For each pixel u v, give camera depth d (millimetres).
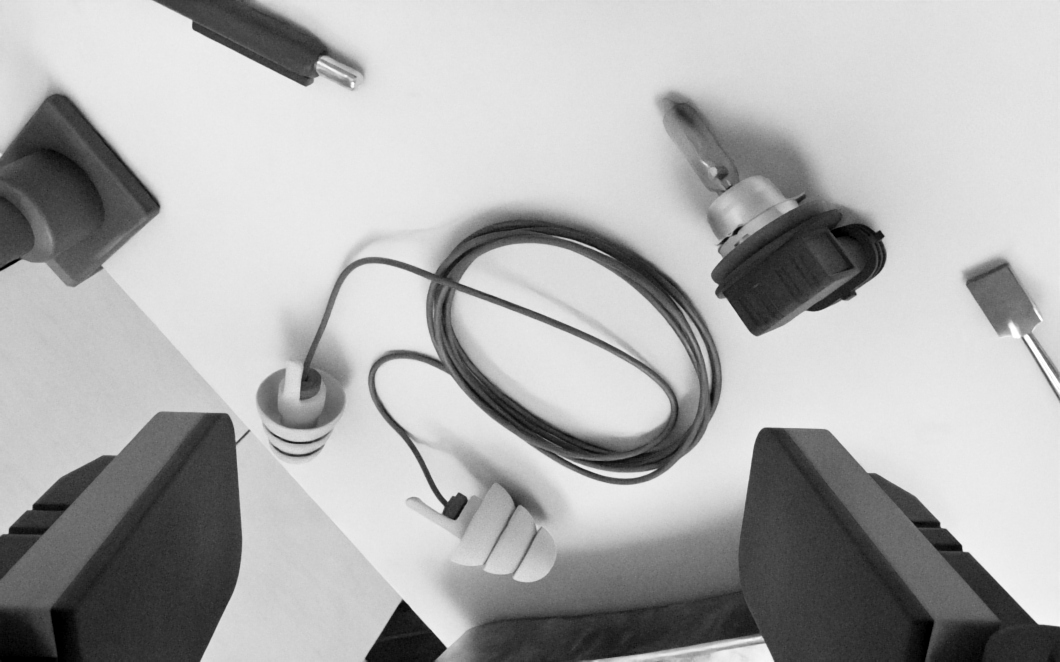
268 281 289
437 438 301
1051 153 177
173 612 77
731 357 235
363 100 234
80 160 279
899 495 88
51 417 1198
